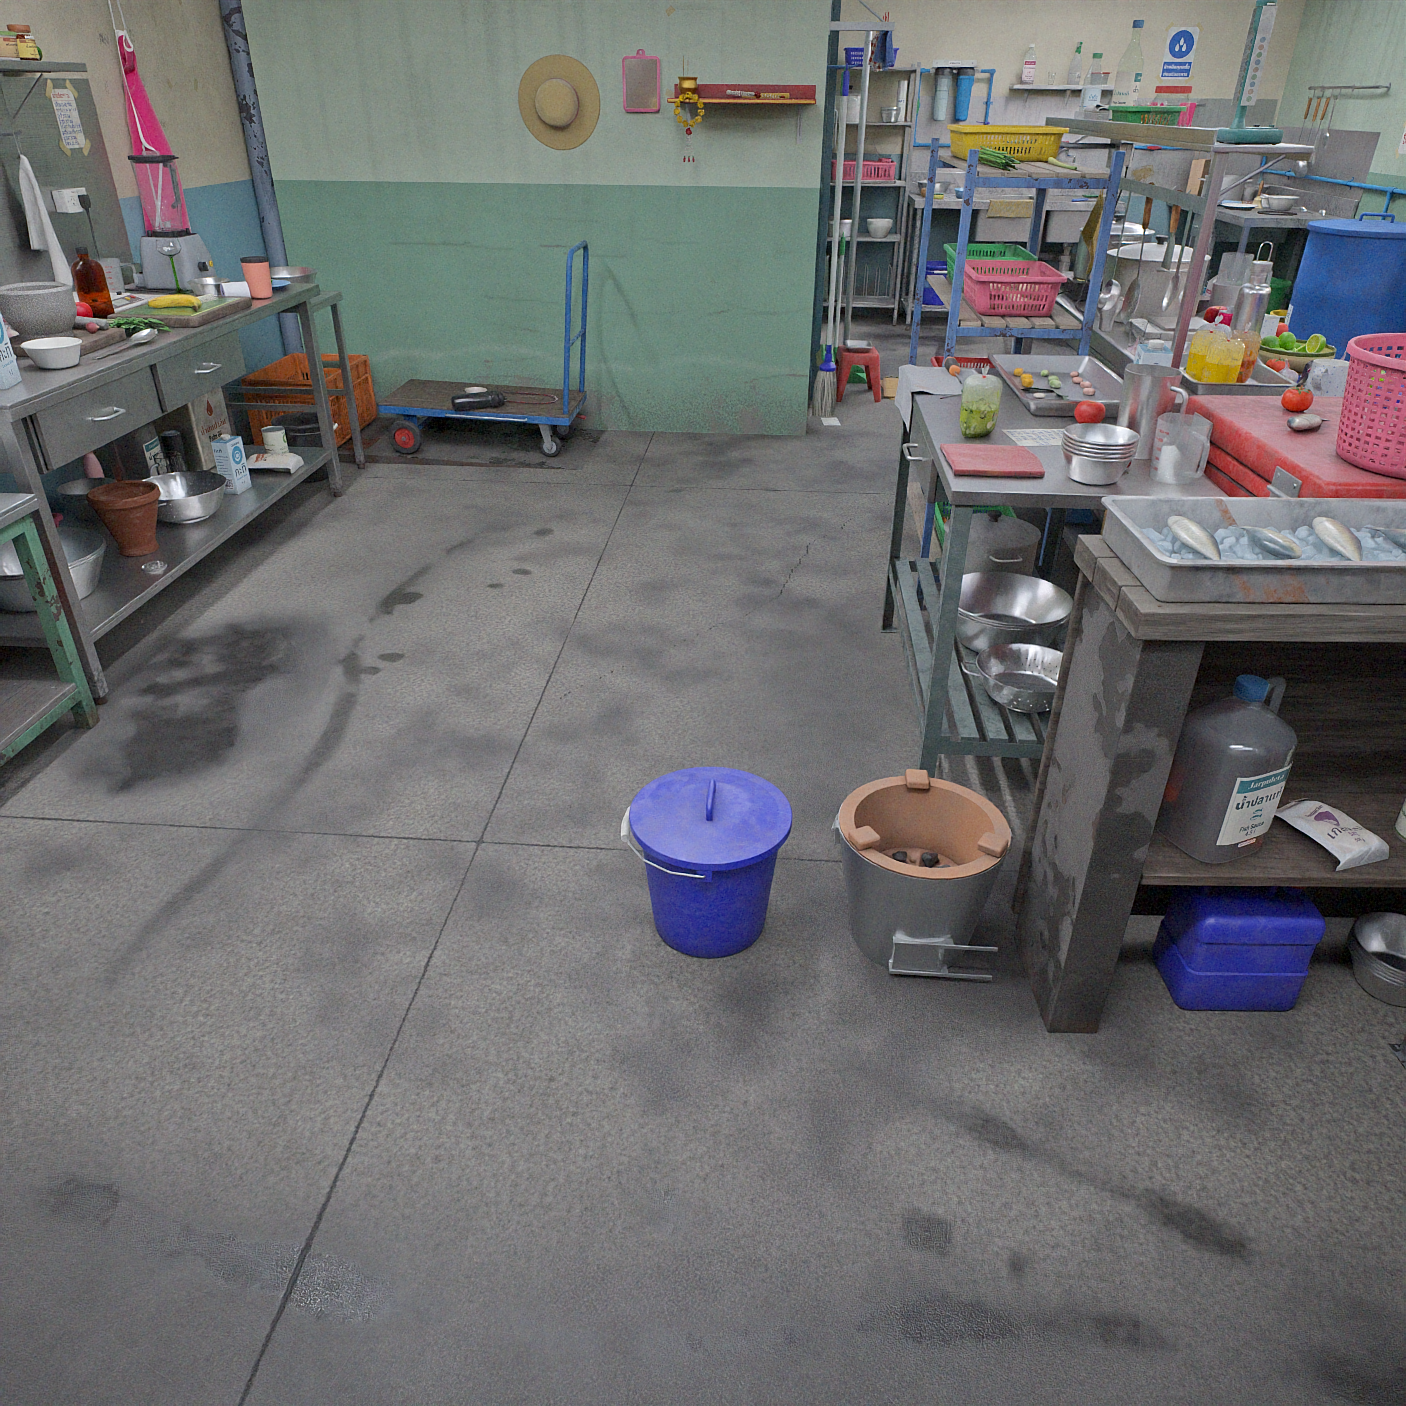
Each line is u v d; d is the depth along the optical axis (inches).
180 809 95.31
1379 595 56.59
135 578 120.96
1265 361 113.22
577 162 181.42
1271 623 56.32
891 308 312.08
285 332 200.17
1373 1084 69.69
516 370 200.24
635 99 175.24
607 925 82.45
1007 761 103.32
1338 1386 53.29
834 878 87.63
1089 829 65.55
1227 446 80.58
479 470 181.90
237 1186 62.53
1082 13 273.36
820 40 169.77
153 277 147.04
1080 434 81.04
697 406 201.08
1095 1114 67.45
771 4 167.82
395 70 176.48
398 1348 54.53
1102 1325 55.84
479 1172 63.47
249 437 191.58
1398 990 73.96
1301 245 262.50
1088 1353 54.59
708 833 74.48
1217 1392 52.99
